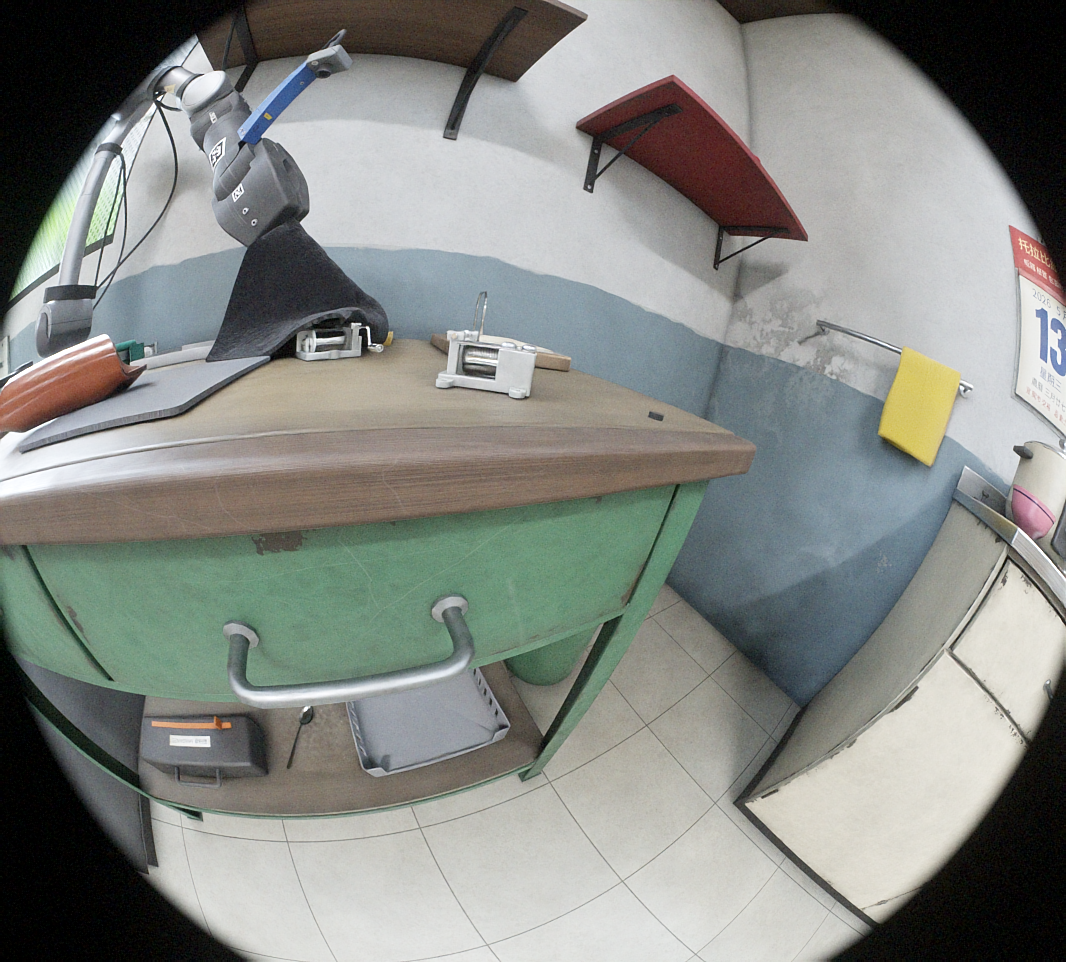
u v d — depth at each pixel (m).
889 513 0.486
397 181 0.342
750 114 0.468
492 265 0.495
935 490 0.360
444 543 0.120
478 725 0.467
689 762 0.542
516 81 0.289
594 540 0.166
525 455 0.101
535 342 0.609
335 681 0.086
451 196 0.397
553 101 0.343
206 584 0.072
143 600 0.054
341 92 0.185
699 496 0.215
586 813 0.433
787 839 0.227
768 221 0.515
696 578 1.077
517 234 0.484
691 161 0.409
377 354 0.257
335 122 0.222
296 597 0.096
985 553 0.118
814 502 0.693
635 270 0.630
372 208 0.349
